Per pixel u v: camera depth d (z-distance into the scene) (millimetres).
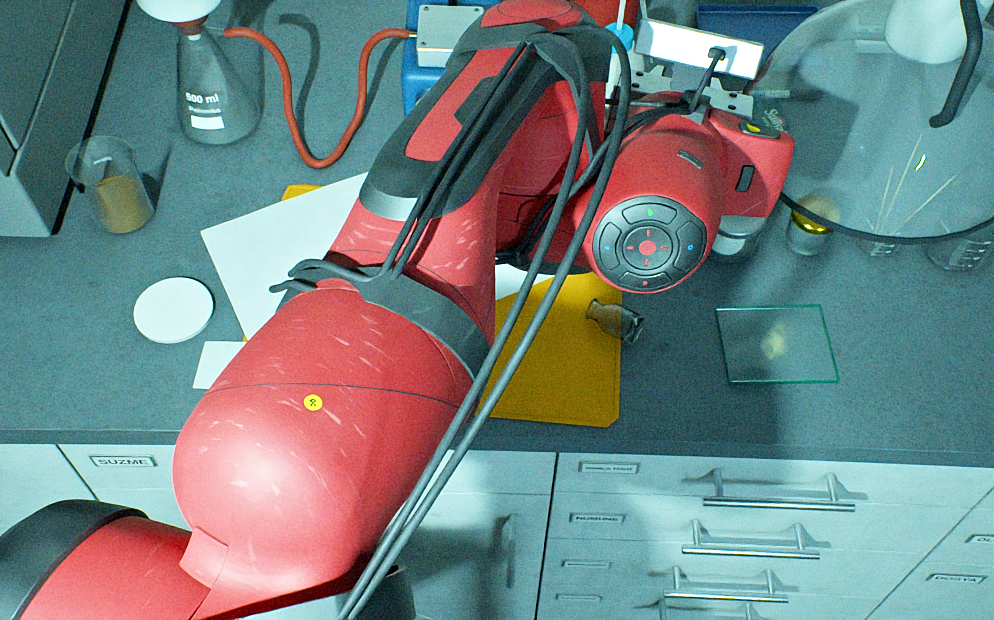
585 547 1424
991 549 1381
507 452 1189
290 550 439
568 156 680
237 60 1427
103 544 460
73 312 1193
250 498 429
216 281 1221
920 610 1585
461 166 545
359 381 457
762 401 1143
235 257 1240
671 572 1494
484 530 1382
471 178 545
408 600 461
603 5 1387
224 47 1440
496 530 1381
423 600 1616
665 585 1539
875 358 1177
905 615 1606
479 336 522
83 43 1316
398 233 528
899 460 1135
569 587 1557
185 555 450
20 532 463
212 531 444
